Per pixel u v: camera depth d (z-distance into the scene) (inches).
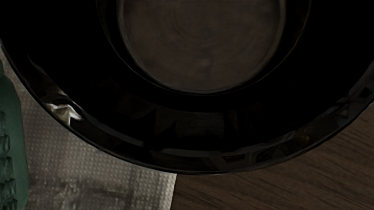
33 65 6.18
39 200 10.12
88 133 6.10
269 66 9.83
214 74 9.87
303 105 6.64
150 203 10.08
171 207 10.13
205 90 9.87
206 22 9.87
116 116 6.54
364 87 6.13
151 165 6.06
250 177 10.13
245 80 9.86
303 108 6.56
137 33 9.88
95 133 6.13
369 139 10.11
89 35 7.75
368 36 6.50
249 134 6.50
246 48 9.86
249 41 9.87
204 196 10.13
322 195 10.11
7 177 5.53
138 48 9.88
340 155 10.11
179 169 6.06
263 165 6.05
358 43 6.64
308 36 7.85
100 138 6.11
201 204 10.13
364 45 6.49
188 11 9.88
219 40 9.87
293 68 7.75
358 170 10.11
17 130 5.61
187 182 10.13
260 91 7.78
